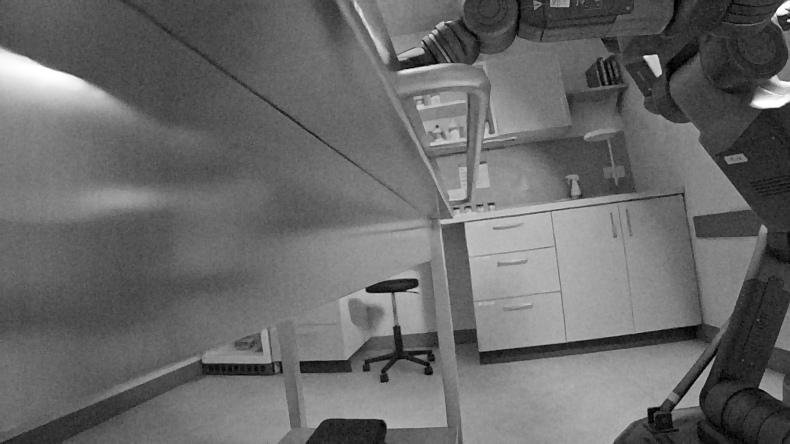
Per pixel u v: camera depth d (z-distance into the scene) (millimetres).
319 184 228
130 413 1702
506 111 2391
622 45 770
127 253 85
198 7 100
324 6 109
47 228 66
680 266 1860
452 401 960
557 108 2330
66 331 67
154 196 97
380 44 154
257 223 151
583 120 2596
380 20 163
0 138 59
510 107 2389
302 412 1051
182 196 108
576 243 1981
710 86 580
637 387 1437
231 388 2047
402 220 524
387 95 184
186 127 113
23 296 60
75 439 1416
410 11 2605
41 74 67
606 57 2600
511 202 2644
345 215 272
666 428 707
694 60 601
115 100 86
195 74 119
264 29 116
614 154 2533
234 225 134
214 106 129
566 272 1977
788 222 601
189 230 110
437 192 534
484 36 403
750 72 508
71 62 74
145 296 89
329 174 248
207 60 127
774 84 544
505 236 2059
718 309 1678
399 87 197
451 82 195
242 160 145
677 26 363
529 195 2624
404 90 199
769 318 661
